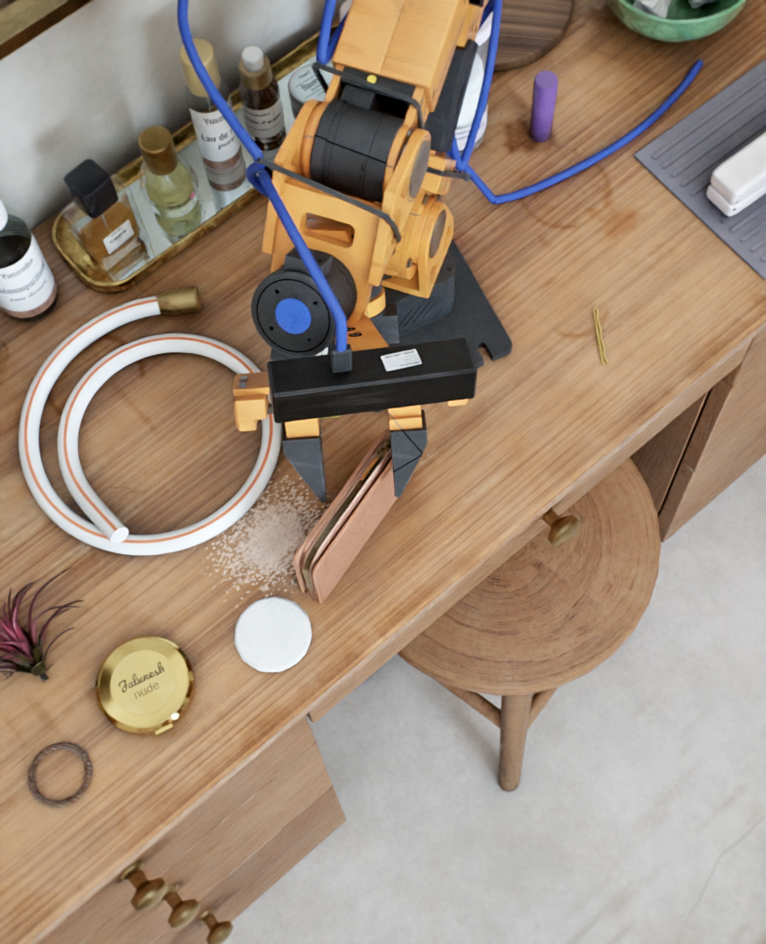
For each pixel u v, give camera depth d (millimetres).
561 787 1736
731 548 1853
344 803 1736
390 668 1802
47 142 1126
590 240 1166
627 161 1196
